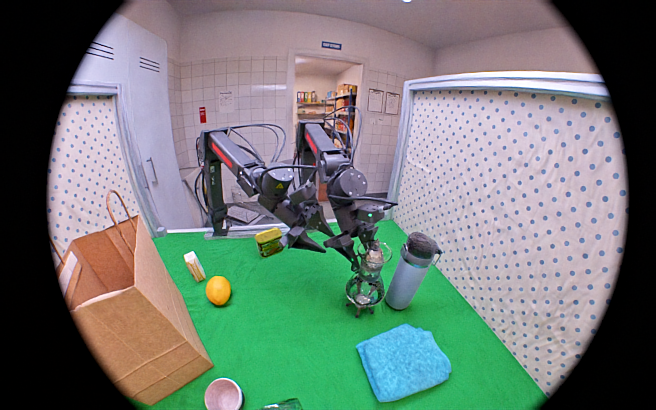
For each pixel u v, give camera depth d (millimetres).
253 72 1736
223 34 1413
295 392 265
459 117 496
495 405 192
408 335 364
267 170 306
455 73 1959
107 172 372
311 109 5388
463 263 517
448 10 1130
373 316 460
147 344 160
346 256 422
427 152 670
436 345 333
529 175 307
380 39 1927
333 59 1949
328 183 393
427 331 371
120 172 437
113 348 115
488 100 383
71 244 160
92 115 278
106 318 115
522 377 225
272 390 261
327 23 1684
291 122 2150
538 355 222
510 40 1114
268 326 406
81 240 183
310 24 1644
